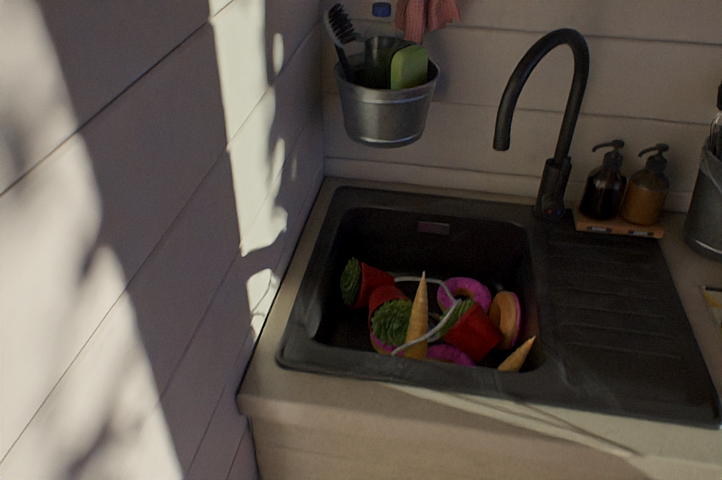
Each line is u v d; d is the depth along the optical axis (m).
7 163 0.328
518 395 0.788
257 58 0.731
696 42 0.975
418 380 0.805
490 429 0.755
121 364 0.480
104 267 0.438
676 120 1.057
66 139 0.385
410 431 0.775
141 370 0.517
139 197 0.478
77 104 0.385
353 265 1.142
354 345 1.071
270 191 0.864
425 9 0.963
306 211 1.117
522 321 1.018
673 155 1.097
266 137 0.807
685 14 0.950
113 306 0.464
